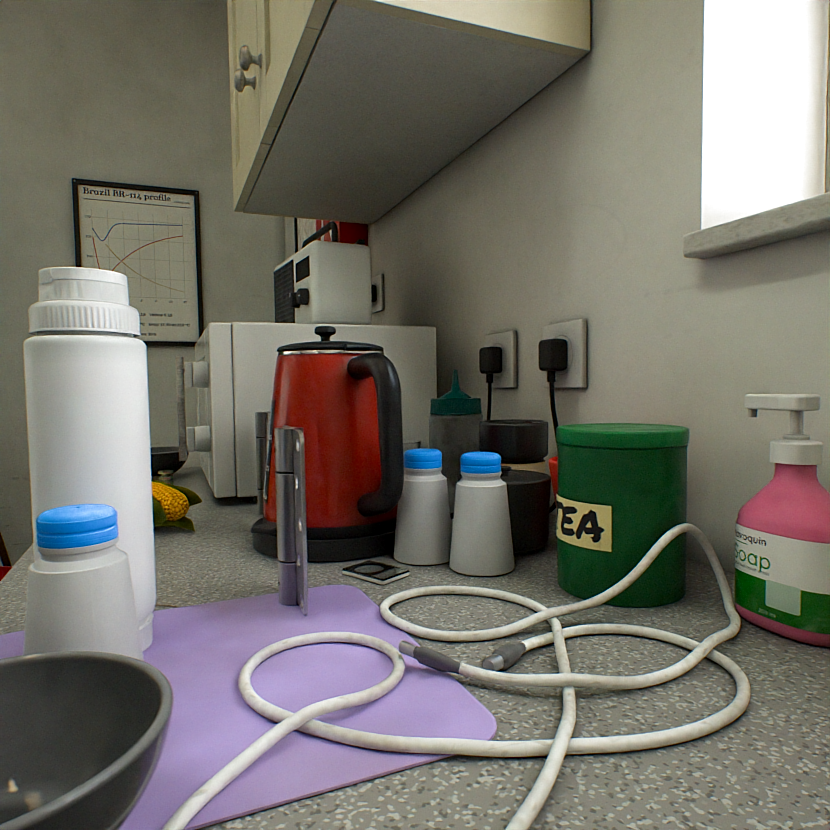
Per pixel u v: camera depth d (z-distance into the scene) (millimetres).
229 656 395
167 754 290
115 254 2304
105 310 375
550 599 497
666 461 472
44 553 313
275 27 858
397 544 607
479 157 976
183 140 2380
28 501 2245
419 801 258
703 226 581
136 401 392
